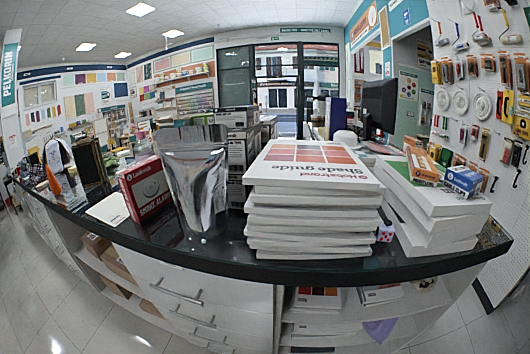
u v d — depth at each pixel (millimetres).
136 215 377
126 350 641
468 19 562
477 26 467
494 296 457
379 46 5114
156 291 488
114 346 631
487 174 828
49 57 2413
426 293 429
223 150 318
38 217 797
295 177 264
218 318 473
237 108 405
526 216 351
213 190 337
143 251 354
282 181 261
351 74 5159
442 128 1431
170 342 799
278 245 291
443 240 231
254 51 6155
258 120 481
